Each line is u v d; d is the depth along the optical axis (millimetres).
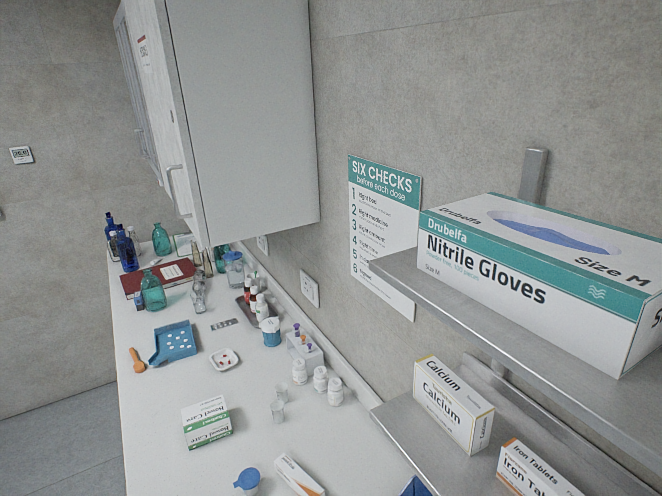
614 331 289
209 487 892
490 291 380
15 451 2051
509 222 420
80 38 1834
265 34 855
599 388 290
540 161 472
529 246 349
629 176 405
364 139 811
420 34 610
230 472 923
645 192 396
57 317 2197
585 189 447
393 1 644
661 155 378
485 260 376
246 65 858
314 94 953
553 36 439
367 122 788
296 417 1059
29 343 2173
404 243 763
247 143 917
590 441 517
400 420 575
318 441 989
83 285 2205
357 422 1036
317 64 907
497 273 367
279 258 1498
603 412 270
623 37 382
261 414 1072
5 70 1747
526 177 493
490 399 603
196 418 994
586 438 521
